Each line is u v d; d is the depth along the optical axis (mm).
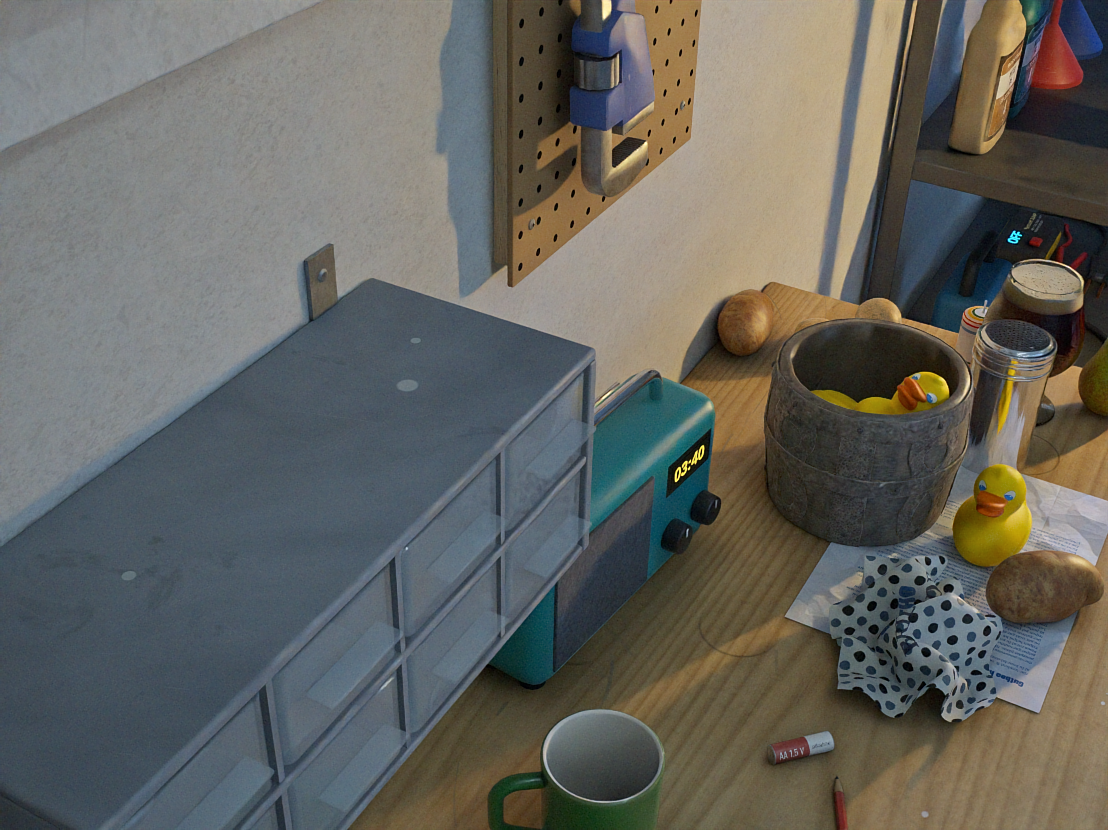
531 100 943
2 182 599
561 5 940
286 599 634
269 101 738
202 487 699
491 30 914
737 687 1100
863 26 1652
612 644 1136
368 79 810
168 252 705
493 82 934
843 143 1727
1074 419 1406
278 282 793
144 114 661
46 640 610
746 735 1059
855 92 1706
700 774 1028
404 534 674
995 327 1288
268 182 758
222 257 743
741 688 1099
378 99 825
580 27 932
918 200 2201
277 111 747
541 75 945
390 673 702
